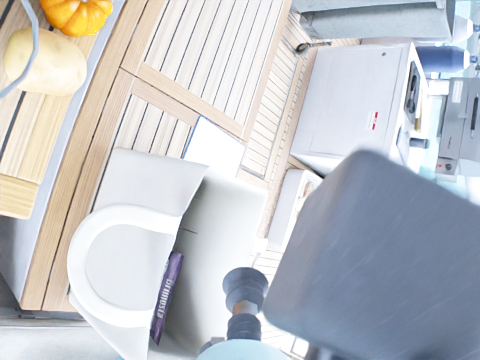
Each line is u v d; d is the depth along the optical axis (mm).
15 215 352
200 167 550
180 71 856
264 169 1922
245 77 1041
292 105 2035
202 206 761
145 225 487
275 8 1098
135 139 792
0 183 335
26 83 307
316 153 1969
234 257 678
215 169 568
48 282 681
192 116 910
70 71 331
